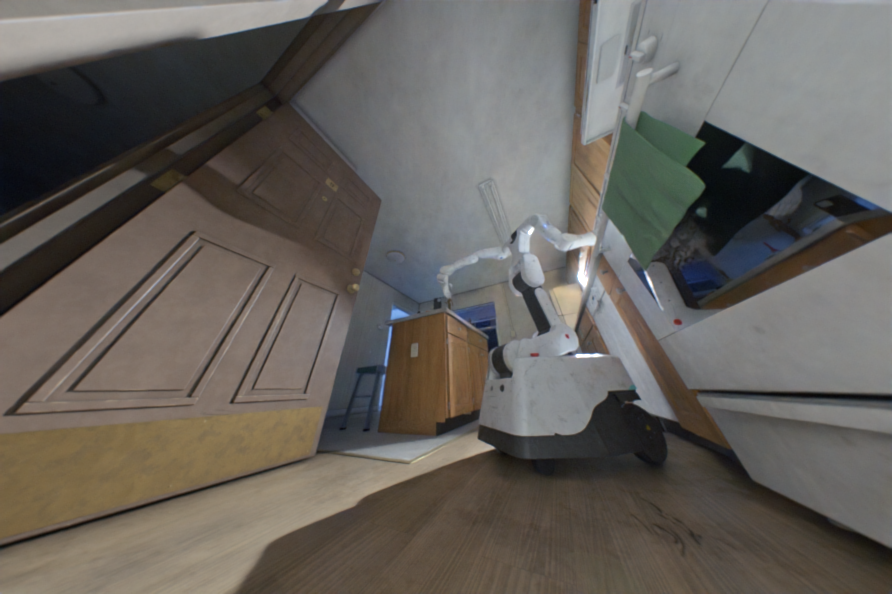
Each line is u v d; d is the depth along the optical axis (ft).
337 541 1.273
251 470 2.379
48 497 1.456
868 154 0.623
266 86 4.115
